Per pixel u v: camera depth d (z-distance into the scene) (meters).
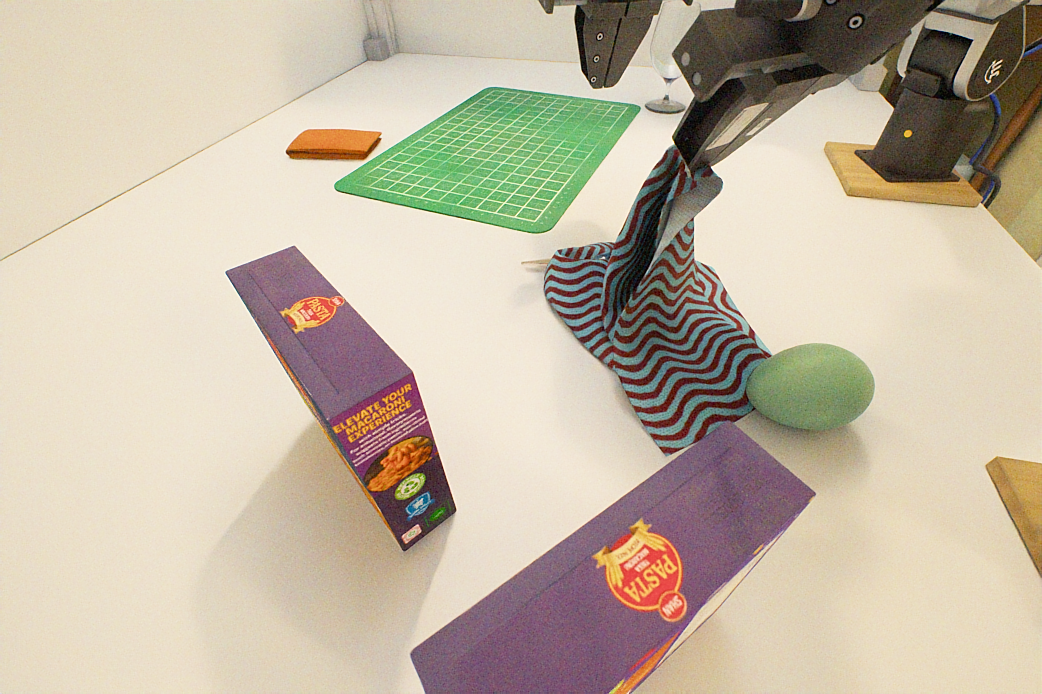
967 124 0.533
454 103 0.811
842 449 0.313
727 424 0.172
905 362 0.370
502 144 0.676
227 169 0.623
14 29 0.457
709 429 0.322
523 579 0.134
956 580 0.254
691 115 0.266
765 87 0.212
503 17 0.968
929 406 0.339
